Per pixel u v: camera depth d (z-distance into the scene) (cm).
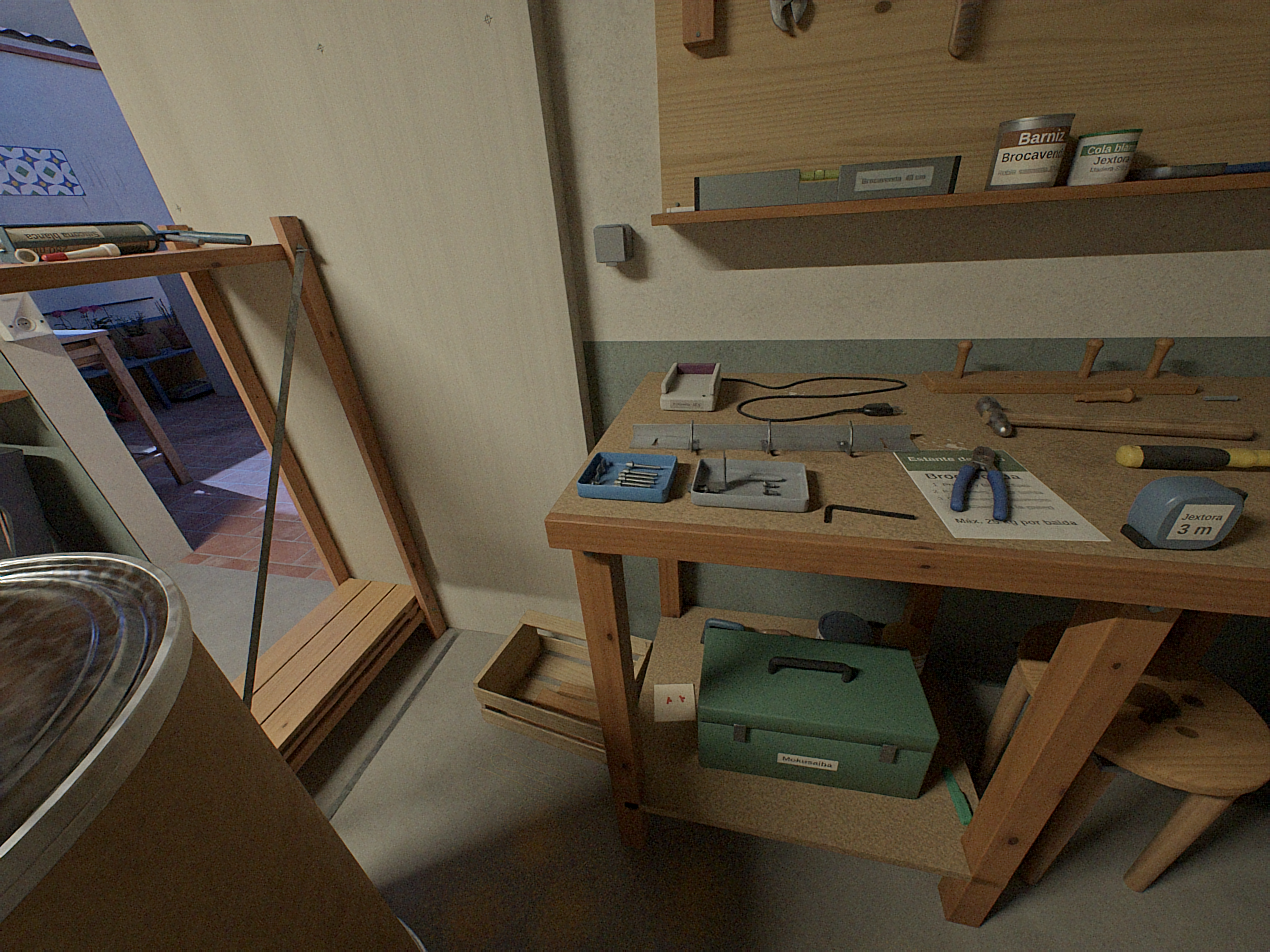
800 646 101.5
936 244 86.6
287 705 118.4
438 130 90.2
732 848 102.6
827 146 81.8
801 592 130.9
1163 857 86.0
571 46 84.5
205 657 49.3
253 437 329.1
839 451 70.1
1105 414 75.5
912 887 95.0
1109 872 95.3
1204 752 71.9
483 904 96.8
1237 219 76.3
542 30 83.4
